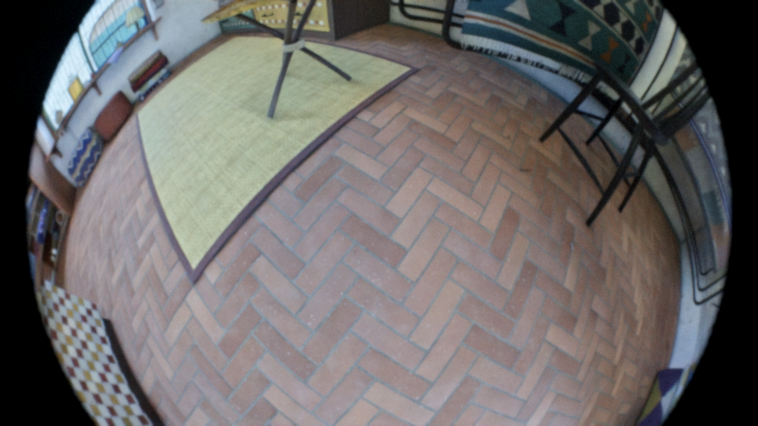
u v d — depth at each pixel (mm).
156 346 332
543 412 296
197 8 973
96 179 613
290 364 380
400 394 361
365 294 457
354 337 416
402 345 410
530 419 294
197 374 329
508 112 751
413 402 351
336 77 798
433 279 472
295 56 917
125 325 325
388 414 338
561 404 295
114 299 352
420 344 411
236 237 502
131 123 835
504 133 689
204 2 982
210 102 771
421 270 481
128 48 573
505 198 569
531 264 486
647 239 508
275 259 482
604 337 365
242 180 570
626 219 554
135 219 505
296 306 438
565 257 491
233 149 625
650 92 356
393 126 673
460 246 507
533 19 344
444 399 351
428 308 446
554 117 785
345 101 720
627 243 505
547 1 271
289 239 506
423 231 522
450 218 538
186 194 548
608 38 279
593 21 253
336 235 514
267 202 548
